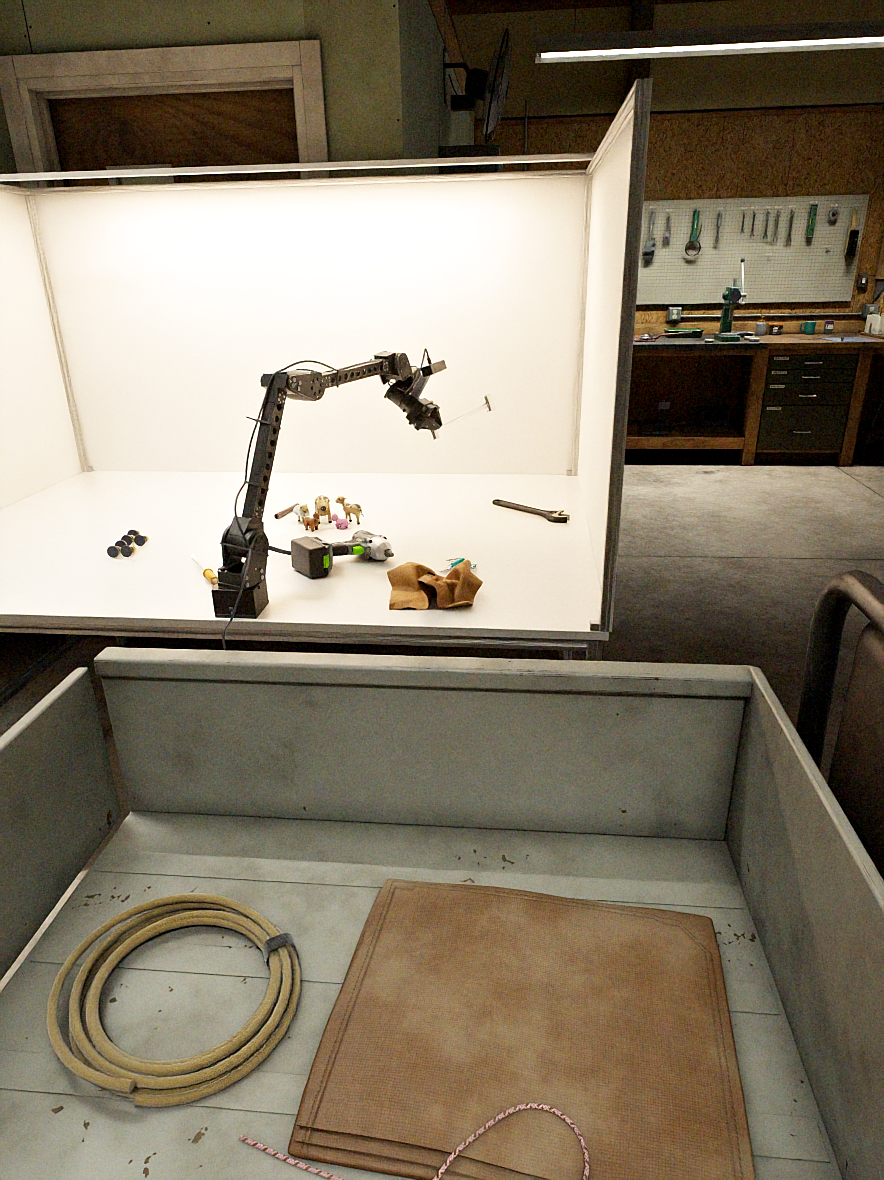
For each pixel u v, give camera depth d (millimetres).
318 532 2239
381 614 1703
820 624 876
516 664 1021
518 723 1046
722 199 5859
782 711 893
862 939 656
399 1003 833
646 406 6538
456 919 939
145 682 1079
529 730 1048
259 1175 700
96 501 2589
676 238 5993
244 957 920
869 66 5598
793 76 5665
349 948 931
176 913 974
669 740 1033
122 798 2334
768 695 927
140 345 2780
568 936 913
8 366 2545
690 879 1024
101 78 2521
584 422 2483
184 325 2735
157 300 2711
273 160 2649
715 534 4465
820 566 3971
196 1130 738
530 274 2546
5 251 2517
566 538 2148
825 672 894
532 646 1645
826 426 5757
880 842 775
